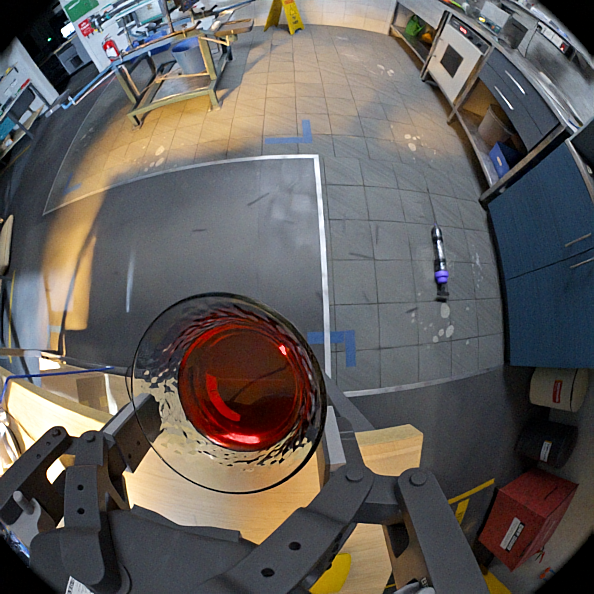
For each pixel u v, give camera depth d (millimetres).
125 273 1134
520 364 880
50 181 1280
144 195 1209
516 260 933
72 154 1317
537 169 642
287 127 1277
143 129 1309
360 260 1146
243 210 1184
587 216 401
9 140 1171
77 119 1420
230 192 1201
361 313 1107
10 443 181
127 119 1345
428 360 1072
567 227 539
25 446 196
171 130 1293
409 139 1280
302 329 1096
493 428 996
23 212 1244
